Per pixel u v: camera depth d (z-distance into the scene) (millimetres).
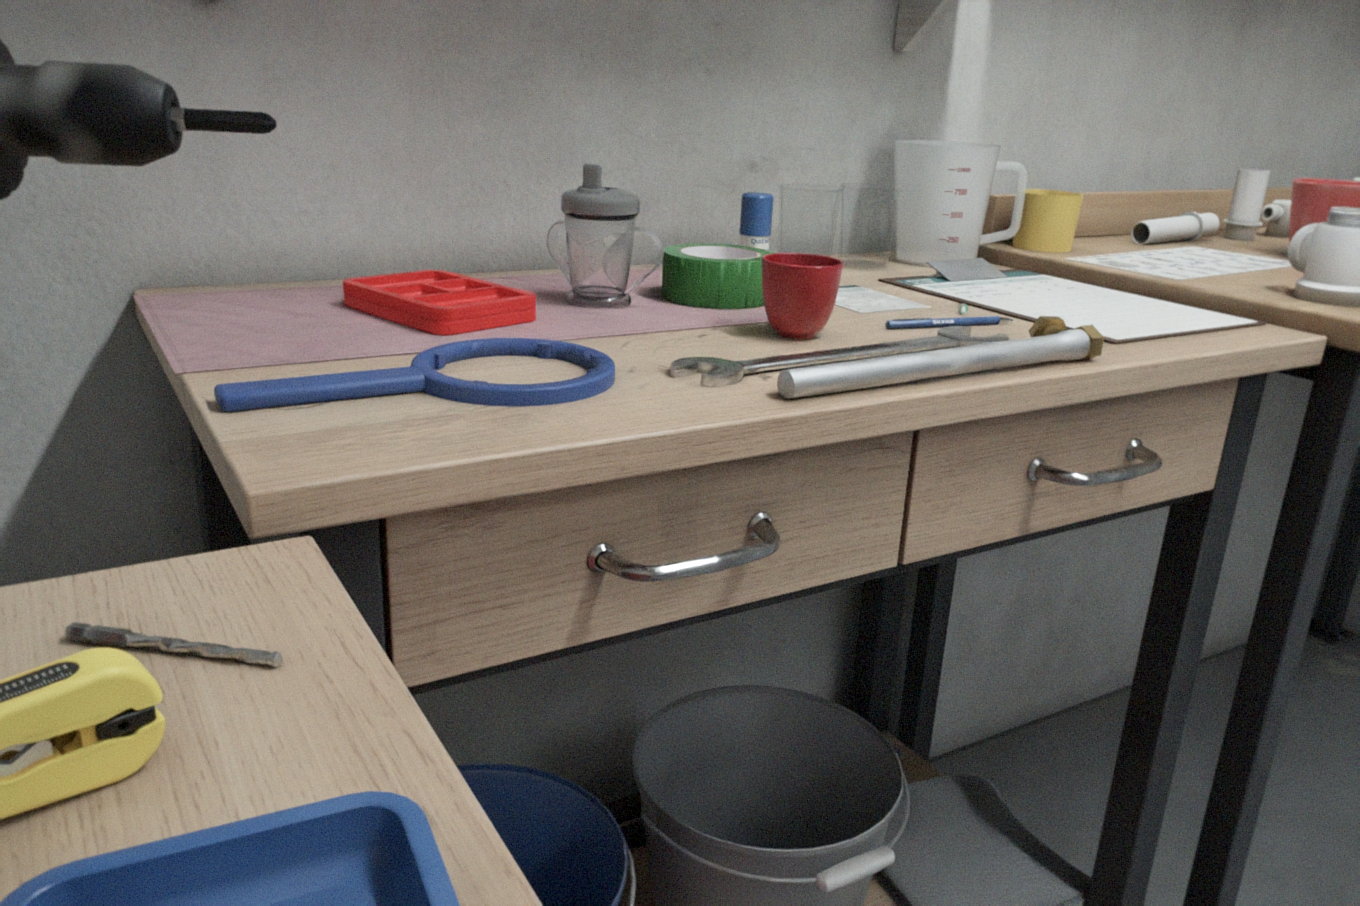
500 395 693
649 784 1183
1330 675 2177
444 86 1067
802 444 725
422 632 652
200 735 380
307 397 677
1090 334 878
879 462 811
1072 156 1559
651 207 1229
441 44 1054
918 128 1395
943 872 1312
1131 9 1527
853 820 1217
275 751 373
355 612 468
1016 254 1342
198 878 298
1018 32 1432
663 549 729
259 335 836
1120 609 1999
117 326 984
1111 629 2005
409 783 359
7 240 921
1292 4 1706
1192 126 1675
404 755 373
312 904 301
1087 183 1593
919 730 1676
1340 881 1604
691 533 738
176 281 997
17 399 961
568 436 645
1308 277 1094
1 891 307
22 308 942
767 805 1289
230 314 898
